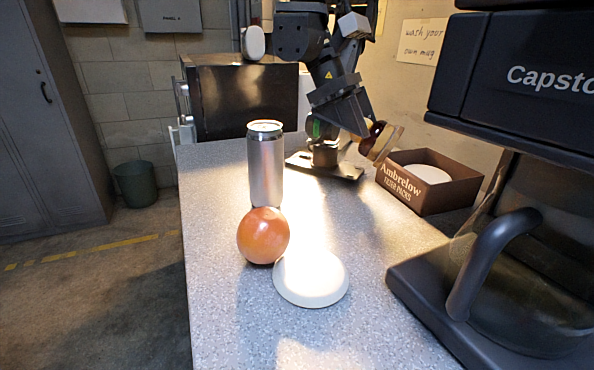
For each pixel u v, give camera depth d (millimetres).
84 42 1757
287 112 956
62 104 1519
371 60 867
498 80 198
